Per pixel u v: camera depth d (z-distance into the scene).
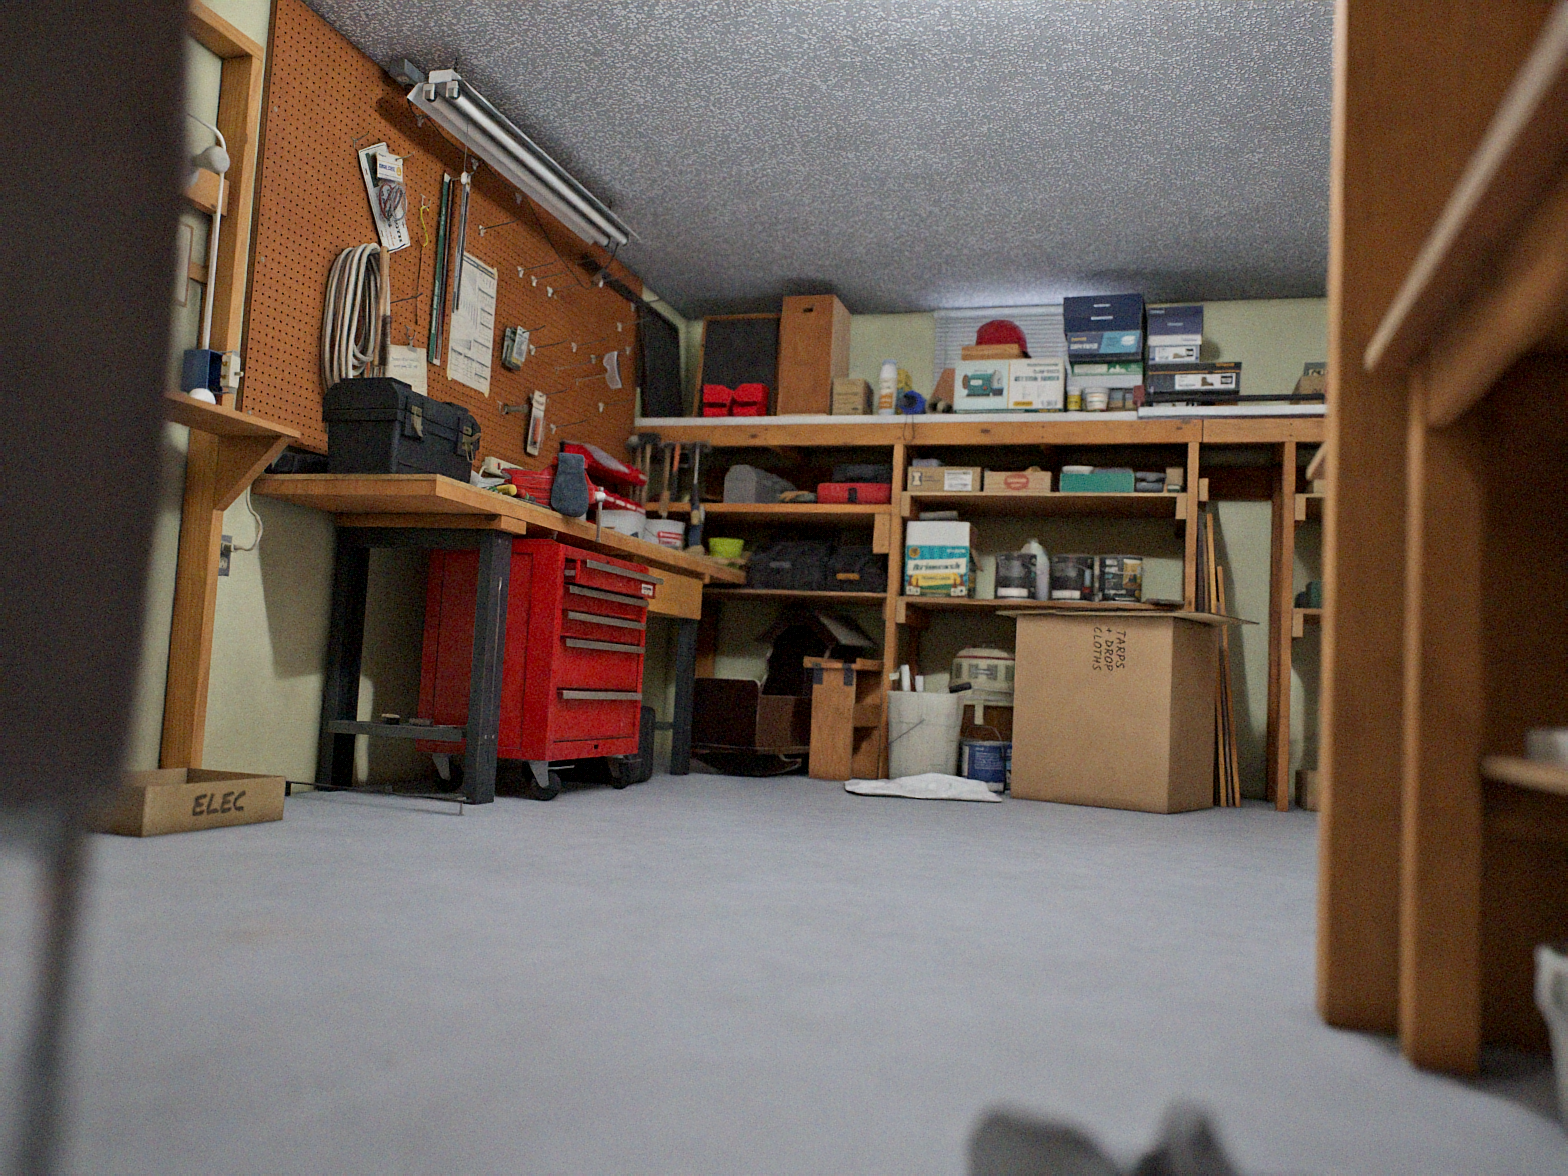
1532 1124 1.164
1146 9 3.231
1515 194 0.973
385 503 3.359
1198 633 4.542
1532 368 1.387
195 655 3.026
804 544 5.481
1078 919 2.131
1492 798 1.362
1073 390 5.078
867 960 1.718
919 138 4.052
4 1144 0.928
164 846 2.400
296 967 1.510
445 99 3.717
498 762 4.583
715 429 5.479
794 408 5.400
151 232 0.577
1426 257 1.161
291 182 3.389
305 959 1.552
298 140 3.411
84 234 0.556
